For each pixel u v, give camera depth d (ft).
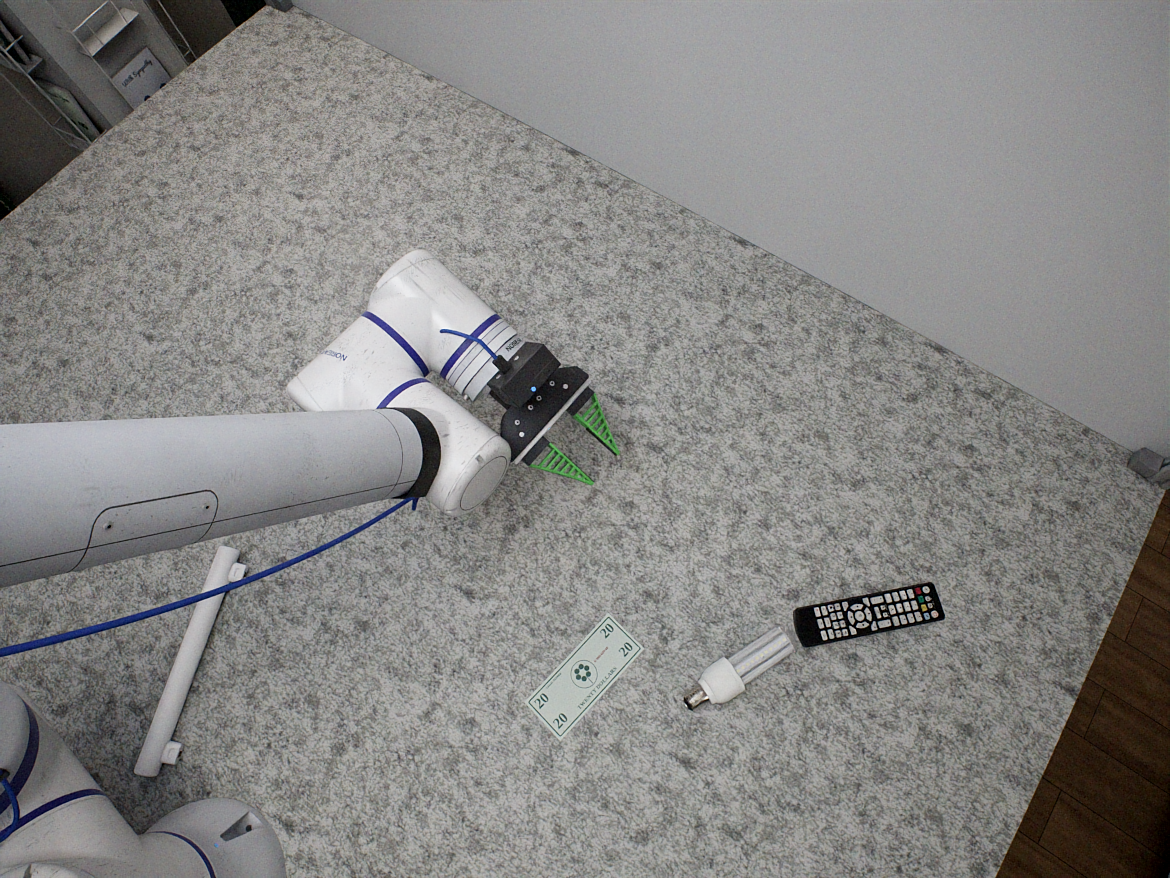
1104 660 5.026
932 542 2.981
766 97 2.815
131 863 2.019
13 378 3.532
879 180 2.795
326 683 2.867
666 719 2.755
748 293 3.519
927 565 2.943
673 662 2.839
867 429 3.200
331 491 1.704
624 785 2.668
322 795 2.699
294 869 2.599
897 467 3.121
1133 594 5.200
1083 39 1.926
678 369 3.367
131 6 4.665
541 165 3.917
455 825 2.638
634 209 3.763
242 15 6.325
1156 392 2.747
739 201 3.434
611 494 3.135
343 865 2.599
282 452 1.548
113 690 2.890
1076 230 2.417
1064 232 2.453
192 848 2.294
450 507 2.212
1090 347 2.785
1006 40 2.062
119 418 3.407
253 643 2.944
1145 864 4.499
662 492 3.127
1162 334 2.521
